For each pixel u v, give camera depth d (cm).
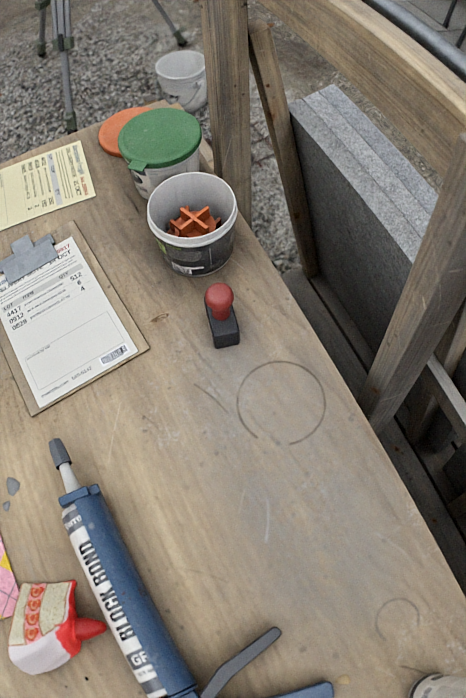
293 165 106.9
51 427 63.4
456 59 47.4
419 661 48.8
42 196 80.7
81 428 63.2
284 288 70.8
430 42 49.4
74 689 49.0
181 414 63.5
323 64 214.5
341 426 61.9
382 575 53.8
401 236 80.2
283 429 62.1
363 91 56.0
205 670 50.1
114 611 48.8
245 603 53.3
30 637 46.5
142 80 214.1
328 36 56.7
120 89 212.5
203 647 51.3
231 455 61.0
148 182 74.4
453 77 44.9
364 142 89.5
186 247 65.7
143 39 231.2
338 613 52.2
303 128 93.0
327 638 51.0
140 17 242.7
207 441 61.9
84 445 62.2
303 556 55.3
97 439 62.5
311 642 50.9
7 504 59.0
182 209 69.2
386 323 109.7
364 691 47.8
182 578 54.8
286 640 51.2
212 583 54.5
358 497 57.9
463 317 60.2
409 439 123.4
